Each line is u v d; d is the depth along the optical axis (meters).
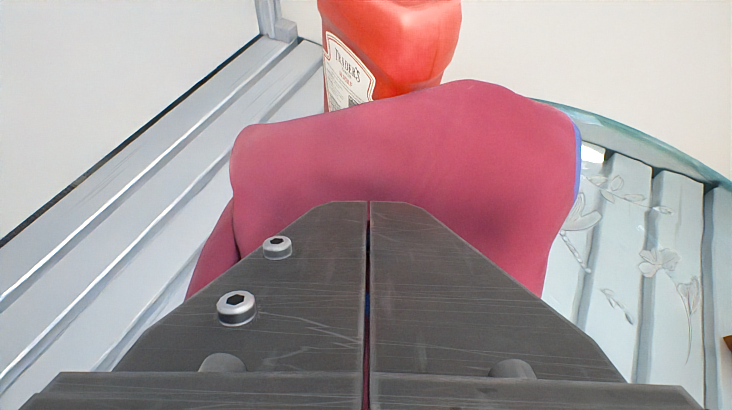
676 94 0.298
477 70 0.360
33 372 0.222
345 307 0.064
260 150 0.146
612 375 0.051
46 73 0.249
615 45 0.293
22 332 0.234
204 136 0.335
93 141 0.300
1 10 0.215
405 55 0.173
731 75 0.273
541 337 0.058
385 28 0.168
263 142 0.149
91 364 0.226
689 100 0.296
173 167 0.313
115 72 0.292
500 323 0.060
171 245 0.273
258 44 0.418
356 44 0.186
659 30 0.273
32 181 0.270
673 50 0.278
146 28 0.301
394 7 0.163
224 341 0.056
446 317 0.062
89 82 0.277
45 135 0.265
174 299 0.251
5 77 0.230
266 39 0.424
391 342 0.056
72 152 0.288
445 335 0.058
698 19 0.259
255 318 0.061
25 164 0.261
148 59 0.314
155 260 0.266
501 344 0.056
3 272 0.254
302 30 0.422
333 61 0.223
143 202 0.292
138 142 0.326
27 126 0.252
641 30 0.278
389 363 0.052
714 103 0.290
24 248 0.265
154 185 0.302
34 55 0.239
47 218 0.279
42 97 0.253
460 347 0.055
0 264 0.257
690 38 0.268
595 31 0.292
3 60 0.226
